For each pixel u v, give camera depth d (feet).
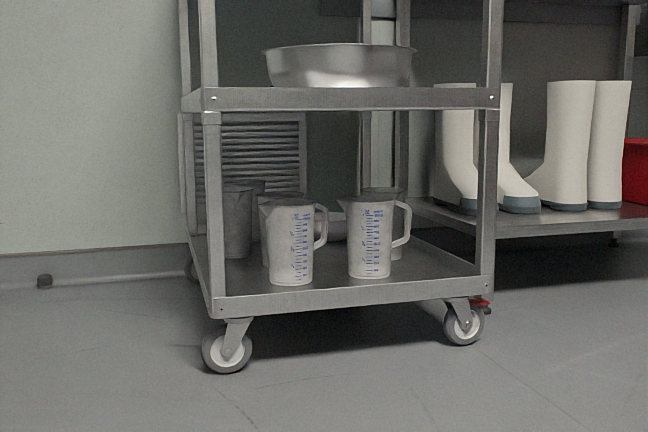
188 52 5.769
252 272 4.663
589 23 7.140
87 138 5.963
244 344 3.937
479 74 6.933
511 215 5.532
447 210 5.845
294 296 3.811
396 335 4.611
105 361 4.177
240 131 6.335
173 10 5.990
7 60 5.682
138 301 5.509
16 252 5.952
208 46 3.466
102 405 3.545
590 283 5.946
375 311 5.171
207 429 3.265
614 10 7.180
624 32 7.108
